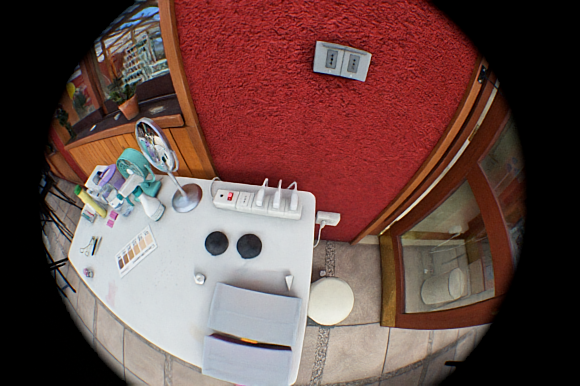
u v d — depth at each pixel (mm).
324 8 191
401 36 193
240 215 495
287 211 470
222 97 422
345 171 616
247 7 200
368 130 452
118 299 286
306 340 825
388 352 696
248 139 552
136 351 540
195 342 277
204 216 487
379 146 491
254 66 341
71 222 1049
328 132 487
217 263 410
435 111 322
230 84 387
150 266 378
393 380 508
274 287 383
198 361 244
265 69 347
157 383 402
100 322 541
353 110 409
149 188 512
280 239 458
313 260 1152
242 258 422
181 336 279
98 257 345
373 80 321
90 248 353
